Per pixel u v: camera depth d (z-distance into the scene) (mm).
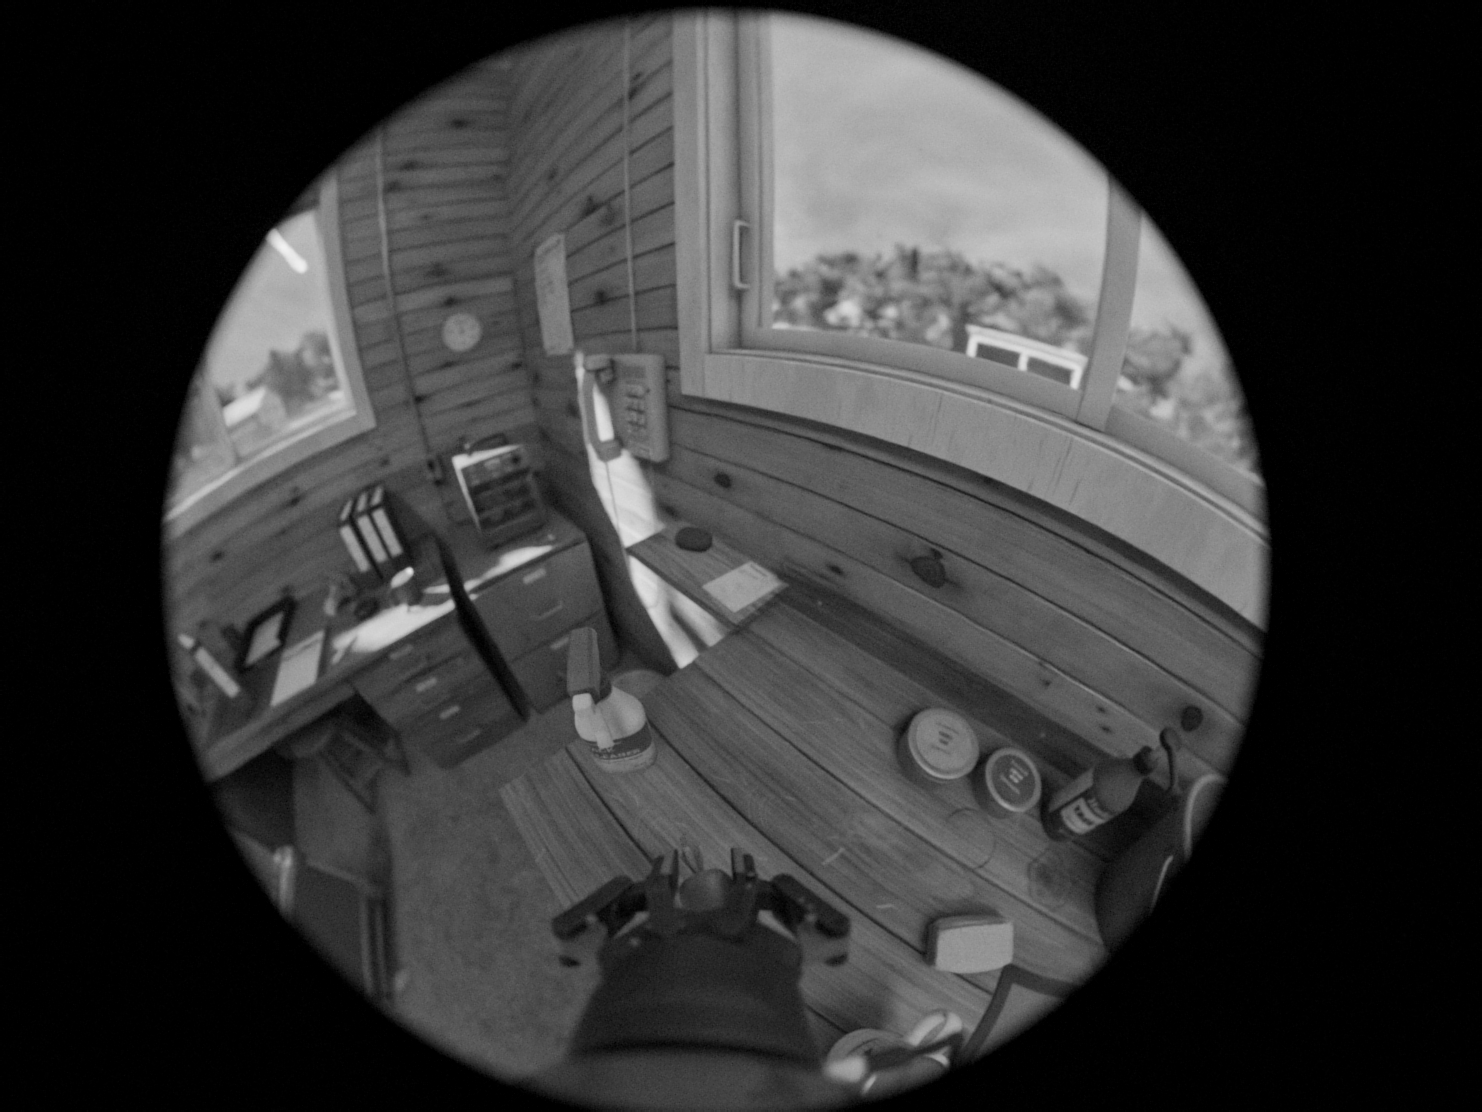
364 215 531
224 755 378
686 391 663
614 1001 53
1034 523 338
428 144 510
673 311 609
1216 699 163
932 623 504
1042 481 298
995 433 320
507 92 528
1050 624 354
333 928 352
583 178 570
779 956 89
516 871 890
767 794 415
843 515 553
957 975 191
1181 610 203
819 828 373
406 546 1117
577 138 505
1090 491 257
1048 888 235
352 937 389
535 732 1369
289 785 825
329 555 983
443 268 863
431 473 1184
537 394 1317
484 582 1041
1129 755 278
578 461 1251
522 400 1378
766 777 435
